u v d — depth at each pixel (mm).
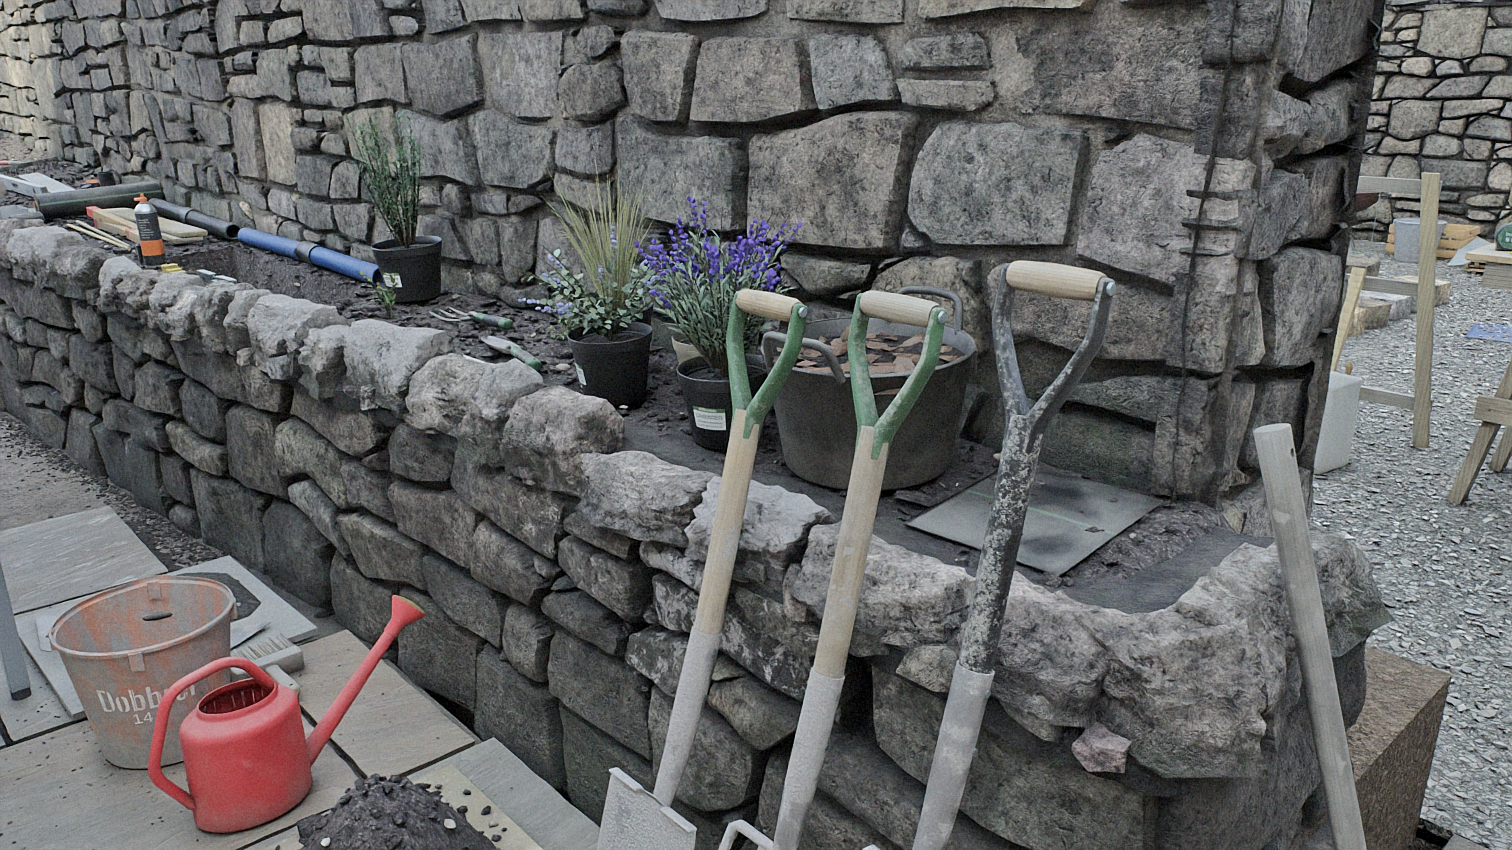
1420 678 1774
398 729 2141
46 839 1838
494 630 2151
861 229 1964
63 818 1889
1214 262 1486
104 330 3401
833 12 1906
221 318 2749
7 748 2091
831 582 1312
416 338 2260
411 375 2240
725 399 1806
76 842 1832
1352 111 1654
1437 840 1859
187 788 1968
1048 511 1563
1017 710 1182
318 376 2397
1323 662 1144
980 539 1489
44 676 2318
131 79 5242
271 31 3773
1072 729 1163
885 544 1425
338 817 1599
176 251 3966
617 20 2398
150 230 3551
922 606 1301
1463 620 2535
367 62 3268
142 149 5242
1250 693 1094
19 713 2201
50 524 3118
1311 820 1431
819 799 1487
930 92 1779
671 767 1492
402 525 2352
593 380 2081
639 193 2419
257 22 3843
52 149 6774
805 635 1430
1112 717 1140
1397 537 2969
